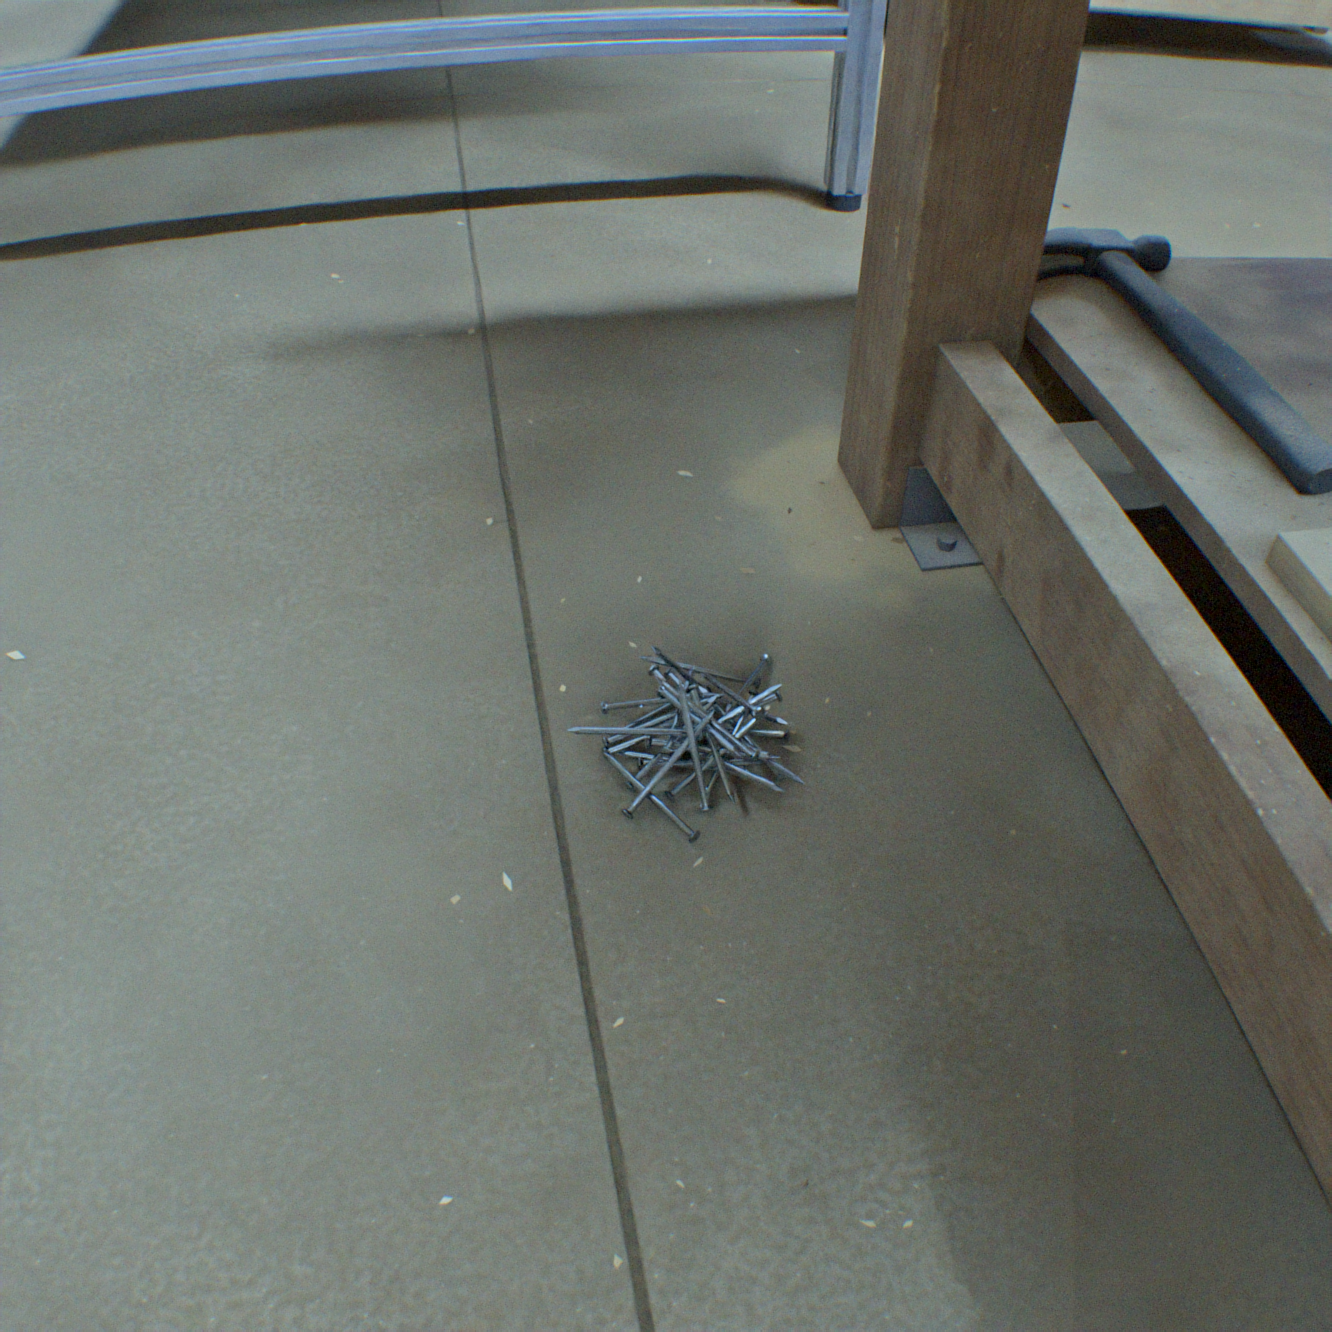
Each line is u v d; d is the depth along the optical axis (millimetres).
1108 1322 455
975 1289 468
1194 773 512
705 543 831
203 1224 481
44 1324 443
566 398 968
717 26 1100
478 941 595
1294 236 1288
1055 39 613
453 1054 548
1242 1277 465
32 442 923
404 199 1277
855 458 859
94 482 881
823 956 591
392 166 1354
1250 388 635
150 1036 548
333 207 1263
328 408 956
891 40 673
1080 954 591
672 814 647
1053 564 627
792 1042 556
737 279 1134
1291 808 468
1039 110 643
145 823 643
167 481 881
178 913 600
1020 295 729
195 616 770
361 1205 492
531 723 705
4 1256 462
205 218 1250
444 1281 469
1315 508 593
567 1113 528
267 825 645
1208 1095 531
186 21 1924
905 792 670
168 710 707
